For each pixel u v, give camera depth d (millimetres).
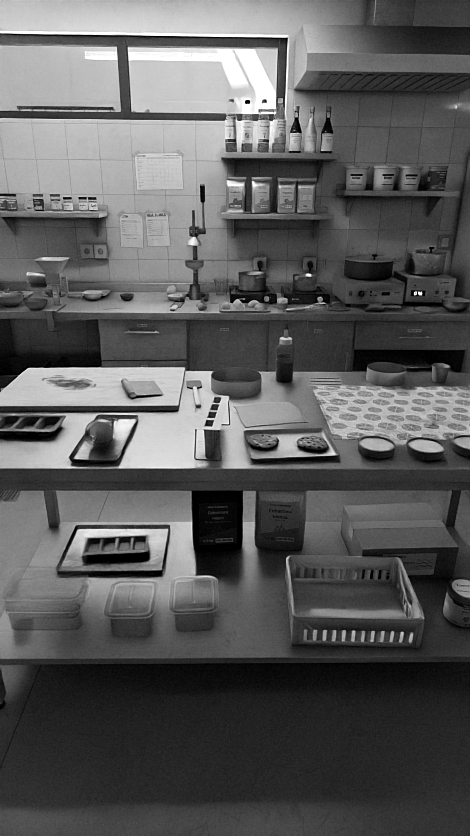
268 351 3217
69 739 1638
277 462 1390
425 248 3515
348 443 1499
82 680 1836
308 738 1648
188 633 1739
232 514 2062
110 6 3100
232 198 3382
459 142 3400
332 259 3669
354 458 1415
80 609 1699
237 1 3100
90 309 3156
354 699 1776
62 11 3106
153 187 3472
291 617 1727
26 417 1592
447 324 3168
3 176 3437
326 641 1687
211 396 1572
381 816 1444
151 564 2057
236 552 2132
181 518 2750
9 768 1555
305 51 2769
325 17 3137
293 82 3262
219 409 1479
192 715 1717
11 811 1447
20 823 1420
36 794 1488
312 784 1520
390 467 1370
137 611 1828
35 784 1513
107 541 2171
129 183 3464
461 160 3441
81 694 1785
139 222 3554
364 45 2776
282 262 3672
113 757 1587
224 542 2110
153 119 3382
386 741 1641
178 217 3549
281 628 1762
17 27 3133
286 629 1759
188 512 2802
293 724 1691
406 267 3420
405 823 1428
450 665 1908
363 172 3302
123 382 1841
